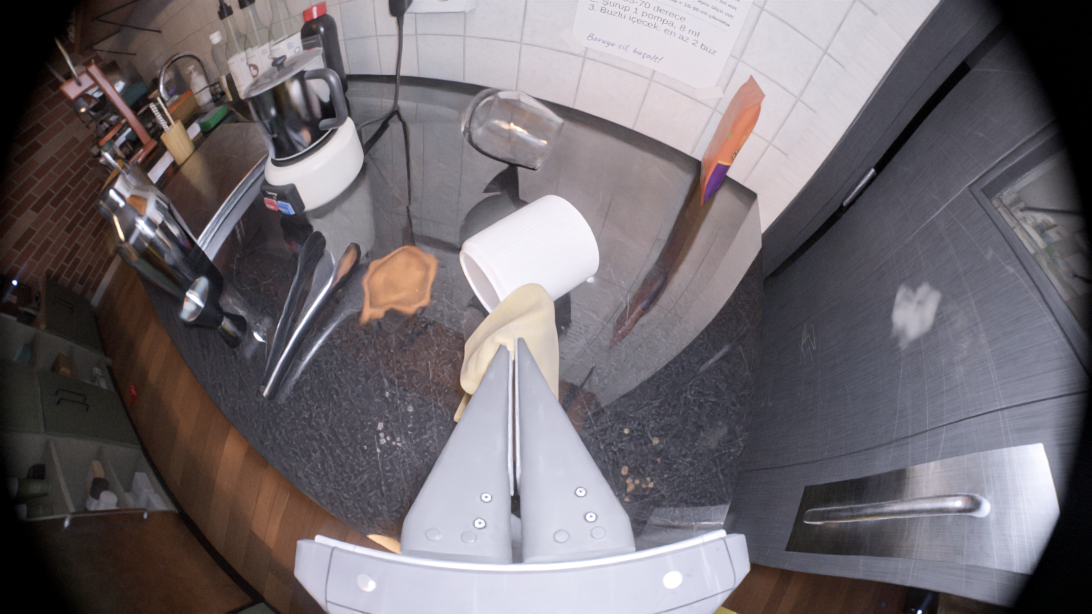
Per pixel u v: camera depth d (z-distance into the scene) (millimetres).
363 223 338
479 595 63
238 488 826
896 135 189
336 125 267
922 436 123
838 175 320
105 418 447
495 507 96
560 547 82
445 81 481
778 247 513
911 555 73
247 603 475
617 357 307
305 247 284
